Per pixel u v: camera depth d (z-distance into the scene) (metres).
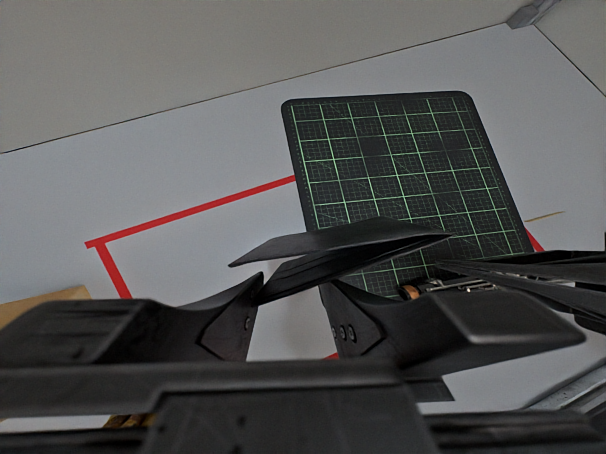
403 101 0.342
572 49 0.379
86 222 0.275
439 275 0.289
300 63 0.318
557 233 0.318
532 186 0.331
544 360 0.280
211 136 0.311
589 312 0.096
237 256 0.280
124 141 0.300
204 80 0.288
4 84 0.211
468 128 0.340
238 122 0.318
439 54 0.371
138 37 0.213
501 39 0.387
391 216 0.302
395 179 0.314
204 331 0.053
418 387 0.055
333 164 0.312
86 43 0.203
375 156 0.319
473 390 0.267
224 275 0.274
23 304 0.198
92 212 0.278
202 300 0.074
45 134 0.281
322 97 0.333
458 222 0.307
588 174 0.342
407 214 0.304
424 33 0.350
